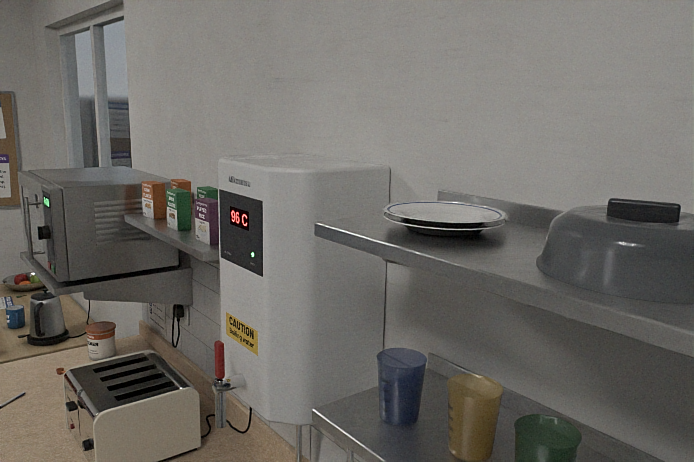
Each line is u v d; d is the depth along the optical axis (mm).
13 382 1964
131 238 1787
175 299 1910
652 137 733
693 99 692
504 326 948
